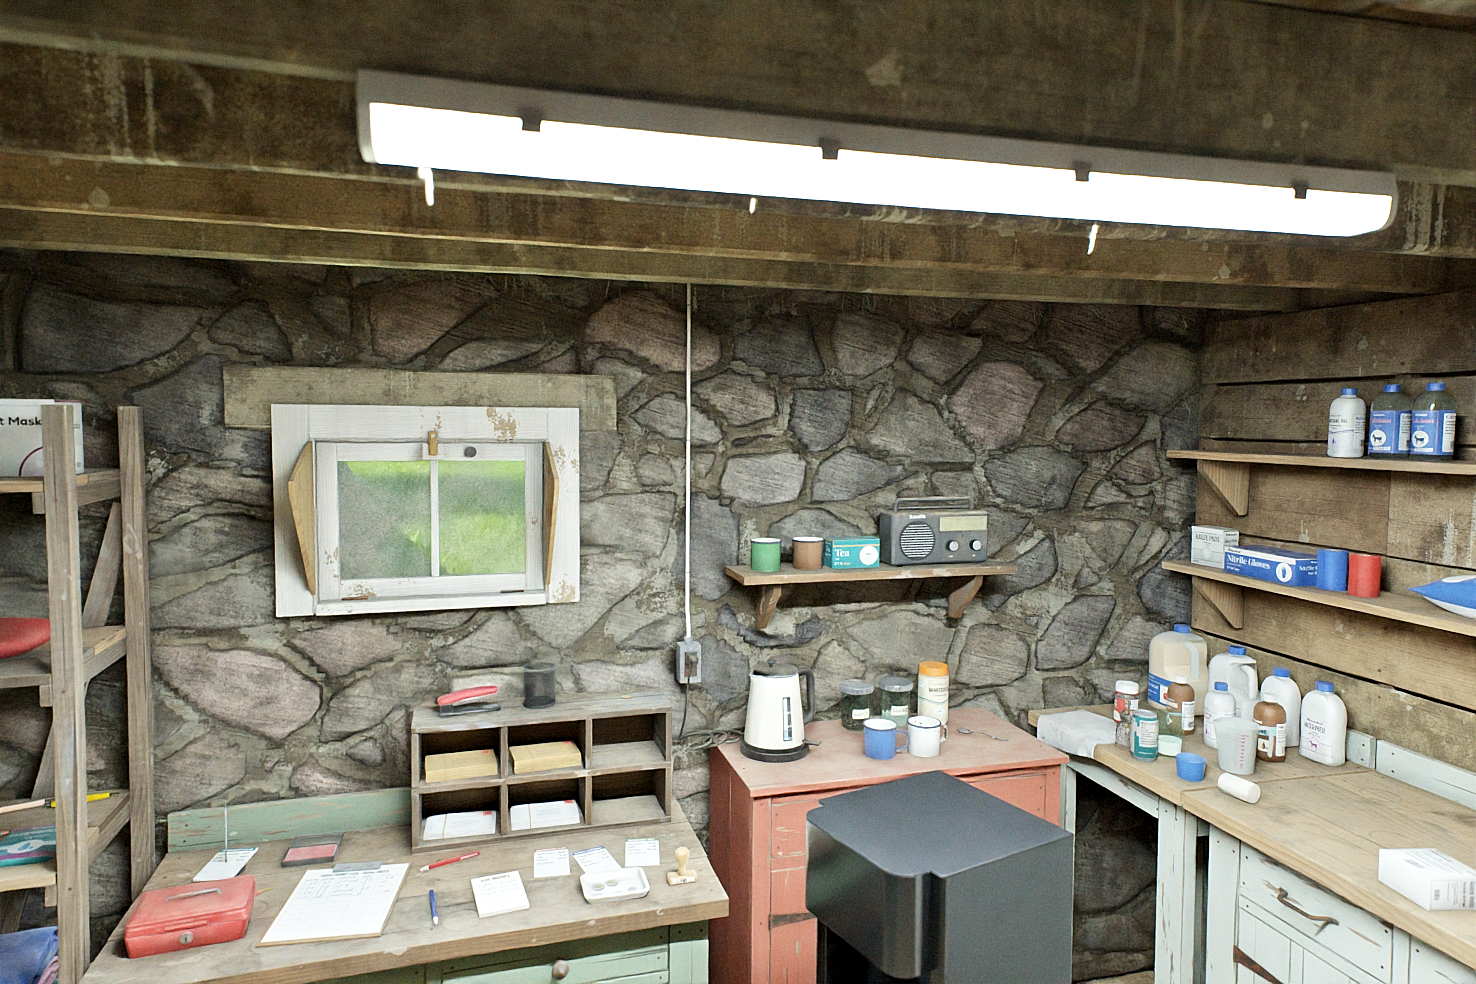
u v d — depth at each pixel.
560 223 1.689
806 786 2.198
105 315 2.112
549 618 2.435
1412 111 1.193
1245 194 1.116
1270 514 2.711
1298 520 2.622
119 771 2.204
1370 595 2.289
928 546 2.563
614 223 1.716
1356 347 2.454
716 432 2.536
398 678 2.342
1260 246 2.119
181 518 2.204
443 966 1.876
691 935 2.020
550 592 2.408
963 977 1.477
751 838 2.194
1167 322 2.912
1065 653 2.896
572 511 2.409
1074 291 2.452
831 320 2.618
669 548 2.538
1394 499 2.358
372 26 0.855
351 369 2.255
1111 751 2.495
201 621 2.213
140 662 2.126
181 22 0.813
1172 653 2.827
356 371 2.256
